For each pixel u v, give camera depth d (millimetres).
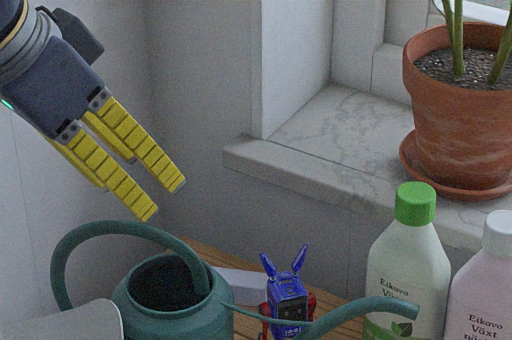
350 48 1217
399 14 1195
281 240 1217
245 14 1080
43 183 1084
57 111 700
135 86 1176
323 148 1136
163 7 1136
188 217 1286
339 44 1223
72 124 710
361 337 1082
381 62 1204
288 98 1174
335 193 1080
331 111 1198
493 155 1025
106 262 1233
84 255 1189
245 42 1098
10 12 674
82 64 700
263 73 1105
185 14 1124
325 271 1204
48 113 697
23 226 1077
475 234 1012
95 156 725
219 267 1133
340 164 1112
